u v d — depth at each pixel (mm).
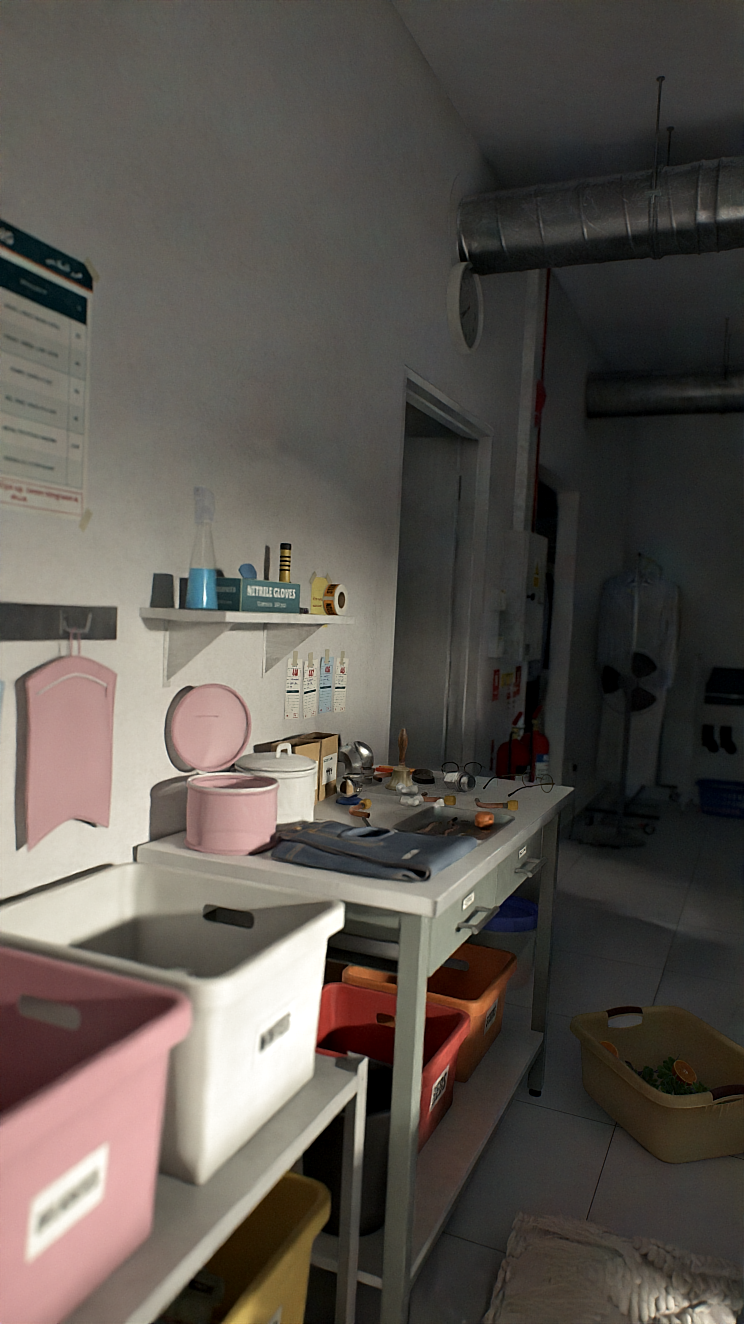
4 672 1408
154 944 1611
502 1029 2565
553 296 4443
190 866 1677
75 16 1445
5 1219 847
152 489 1708
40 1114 846
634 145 3207
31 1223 882
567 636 5430
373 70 2441
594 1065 2544
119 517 1628
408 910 1508
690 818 6425
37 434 1434
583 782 6191
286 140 2058
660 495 7012
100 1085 922
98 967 1188
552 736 5492
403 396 2795
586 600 5813
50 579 1483
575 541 5386
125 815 1704
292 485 2198
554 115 3041
